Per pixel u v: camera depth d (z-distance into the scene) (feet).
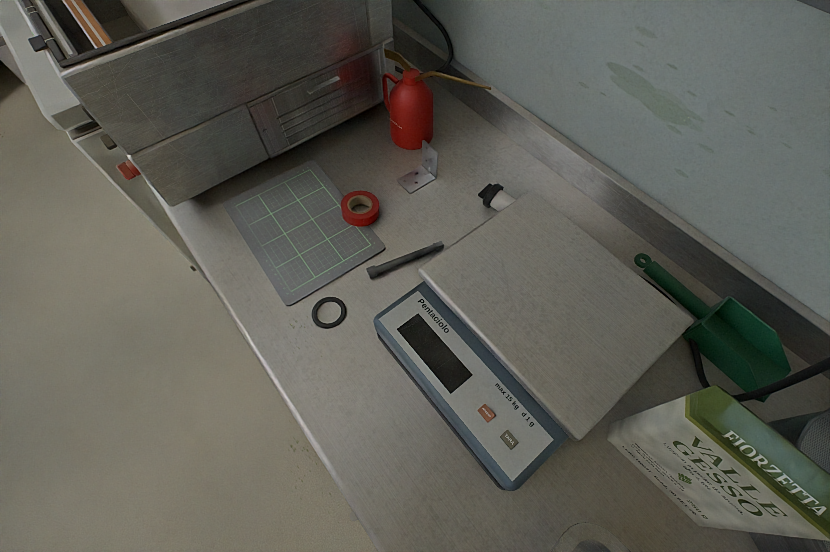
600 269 1.597
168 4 2.108
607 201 2.105
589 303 1.522
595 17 1.693
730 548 1.403
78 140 2.910
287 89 2.017
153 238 5.627
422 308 1.608
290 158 2.342
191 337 4.894
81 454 4.237
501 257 1.624
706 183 1.715
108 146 1.994
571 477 1.513
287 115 2.122
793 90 1.319
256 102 1.958
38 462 4.197
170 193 1.998
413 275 1.950
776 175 1.493
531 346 1.436
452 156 2.354
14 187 6.090
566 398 1.345
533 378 1.378
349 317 1.838
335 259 1.984
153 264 5.413
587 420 1.310
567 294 1.541
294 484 4.102
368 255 1.997
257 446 4.281
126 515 3.962
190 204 2.167
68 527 3.911
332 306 1.866
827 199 1.411
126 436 4.327
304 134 2.281
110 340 4.872
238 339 4.883
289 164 2.318
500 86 2.347
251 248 2.015
